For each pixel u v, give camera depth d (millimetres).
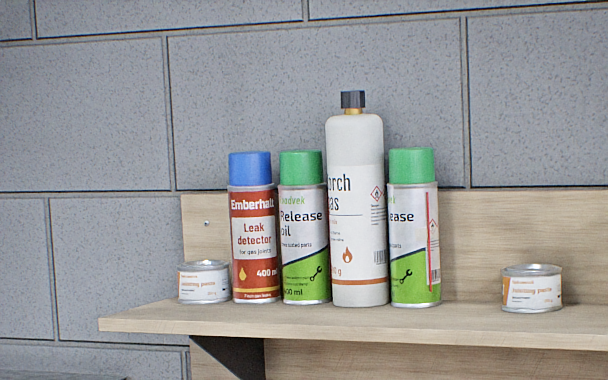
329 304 1971
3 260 2305
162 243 2172
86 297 2247
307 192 1951
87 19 2168
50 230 2256
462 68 1928
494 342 1708
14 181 2272
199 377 2154
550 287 1822
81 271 2243
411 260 1894
